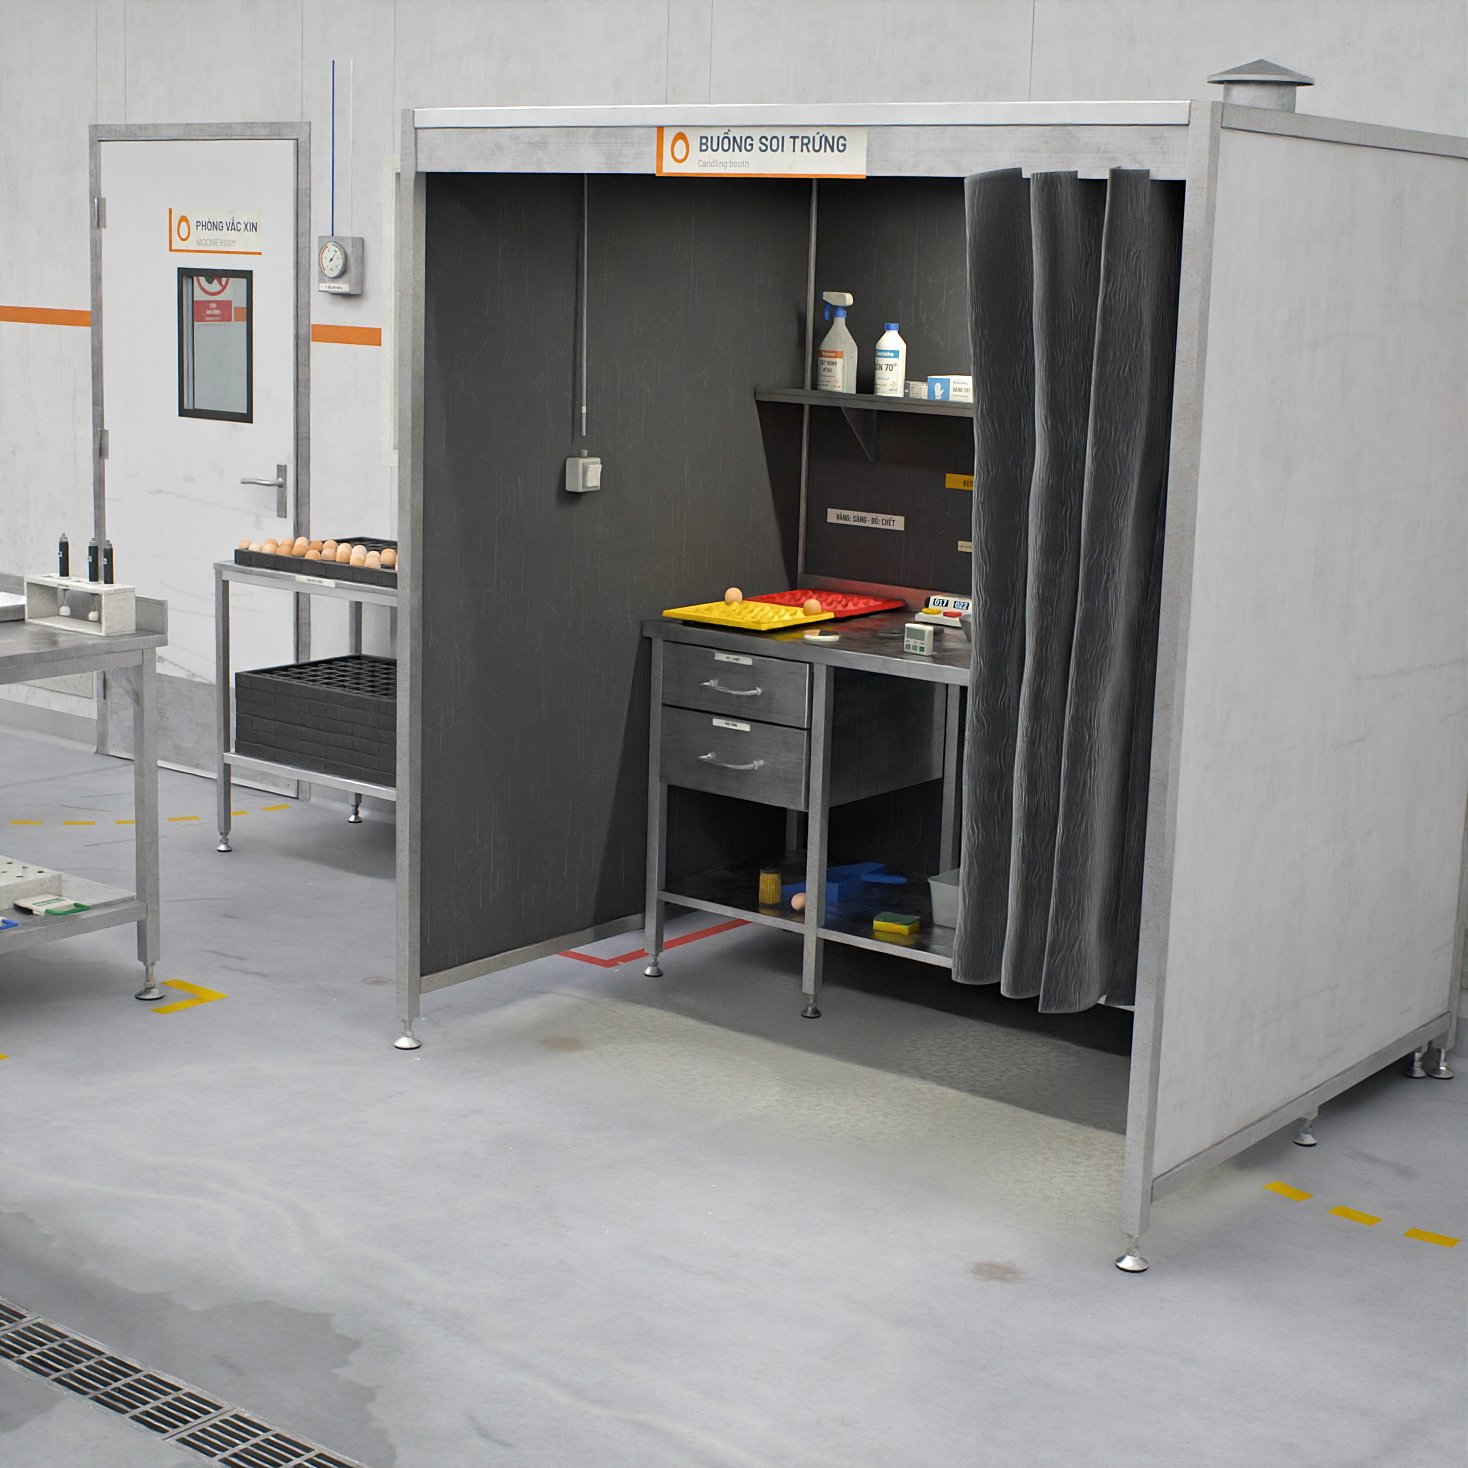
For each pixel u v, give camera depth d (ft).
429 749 18.272
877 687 19.828
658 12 22.155
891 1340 13.820
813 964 19.467
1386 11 18.063
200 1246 14.791
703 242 19.933
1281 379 14.742
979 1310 14.246
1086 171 14.096
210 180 26.024
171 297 26.645
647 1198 15.772
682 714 19.903
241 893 22.686
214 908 22.158
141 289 26.931
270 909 22.185
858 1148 16.763
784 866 21.279
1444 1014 18.352
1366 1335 14.043
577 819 19.713
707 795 21.008
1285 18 18.550
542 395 18.694
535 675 19.078
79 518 28.148
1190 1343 13.884
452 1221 15.302
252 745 23.807
